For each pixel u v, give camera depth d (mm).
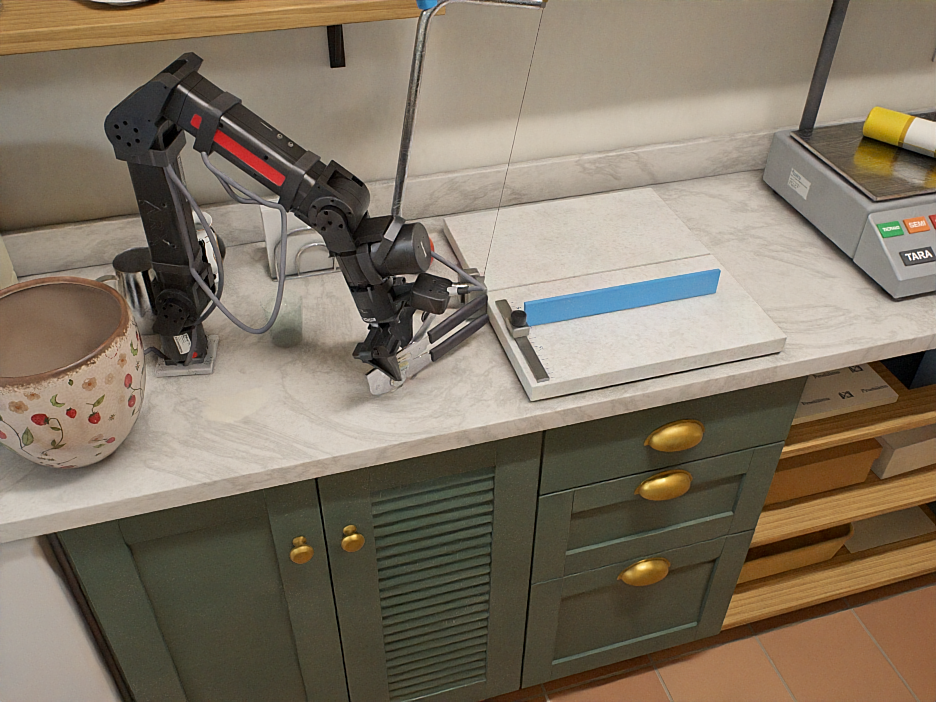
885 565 1964
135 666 1329
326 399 1224
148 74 1321
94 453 1070
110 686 1354
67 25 1051
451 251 1514
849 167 1486
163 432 1171
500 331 1302
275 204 1041
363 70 1413
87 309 1136
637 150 1640
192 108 993
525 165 1590
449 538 1362
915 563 1969
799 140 1571
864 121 1624
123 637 1279
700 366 1272
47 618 1196
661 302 1344
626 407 1251
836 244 1509
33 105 1301
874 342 1333
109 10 1092
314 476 1155
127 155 1043
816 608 2016
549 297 1281
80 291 1115
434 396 1231
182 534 1193
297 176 1020
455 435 1184
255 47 1342
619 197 1595
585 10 1458
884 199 1418
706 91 1626
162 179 1065
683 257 1448
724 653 1925
